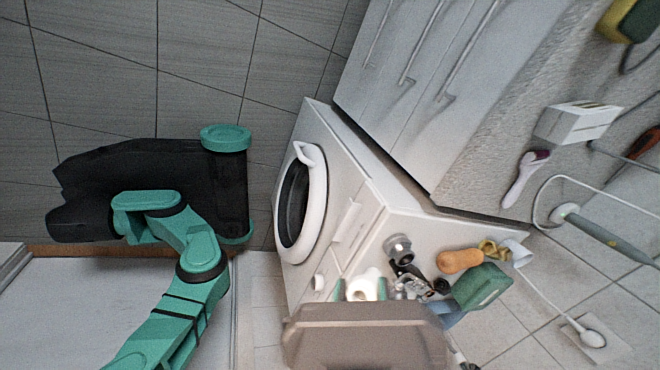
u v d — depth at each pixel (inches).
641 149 21.22
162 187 39.38
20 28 30.05
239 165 39.53
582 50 14.24
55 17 30.27
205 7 33.15
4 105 33.64
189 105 39.39
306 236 28.60
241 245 61.08
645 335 22.23
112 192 36.84
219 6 33.48
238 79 39.21
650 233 22.68
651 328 22.01
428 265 25.42
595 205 25.72
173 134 41.26
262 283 56.40
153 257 55.19
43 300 42.36
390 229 19.78
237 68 38.27
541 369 27.68
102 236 33.62
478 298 27.22
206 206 43.86
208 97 39.51
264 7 34.88
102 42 32.49
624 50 15.15
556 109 15.63
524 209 23.43
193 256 28.01
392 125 26.12
